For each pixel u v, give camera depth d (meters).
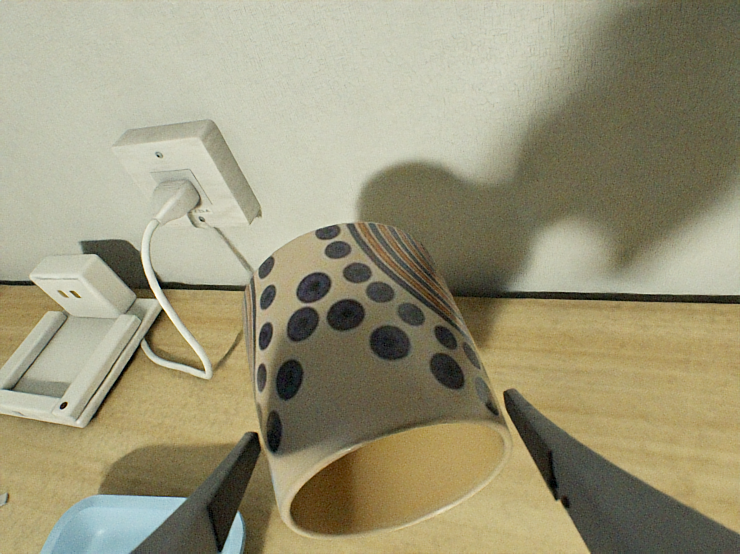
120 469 0.390
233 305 0.481
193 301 0.501
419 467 0.225
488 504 0.301
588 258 0.366
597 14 0.249
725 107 0.265
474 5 0.260
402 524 0.210
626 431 0.307
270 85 0.327
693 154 0.289
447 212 0.368
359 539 0.307
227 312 0.477
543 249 0.371
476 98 0.297
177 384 0.433
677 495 0.277
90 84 0.366
